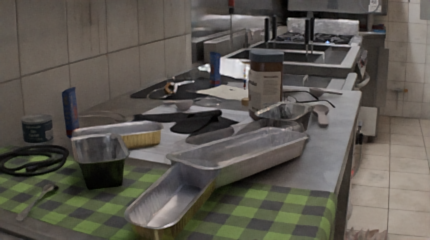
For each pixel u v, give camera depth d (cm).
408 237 218.0
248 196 75.3
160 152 96.0
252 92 116.5
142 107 132.4
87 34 132.3
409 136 376.6
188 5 198.0
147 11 164.9
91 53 135.2
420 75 420.6
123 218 67.8
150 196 66.8
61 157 90.4
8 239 58.1
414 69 421.5
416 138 370.9
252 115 117.9
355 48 252.0
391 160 324.2
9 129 104.8
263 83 114.0
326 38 321.3
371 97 351.6
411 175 295.5
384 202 259.0
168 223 65.2
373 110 353.6
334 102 136.1
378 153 339.4
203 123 111.6
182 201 70.7
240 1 264.3
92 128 100.2
